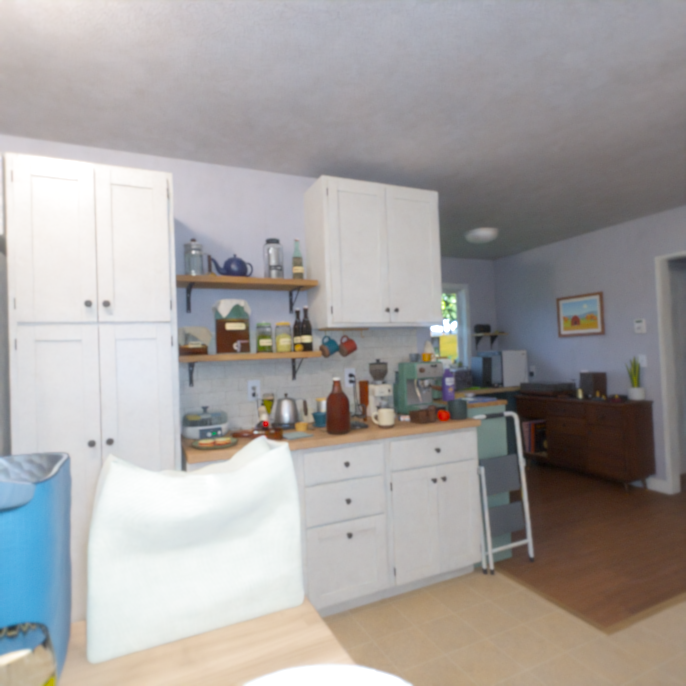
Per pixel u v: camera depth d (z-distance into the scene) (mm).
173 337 1934
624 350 4206
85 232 1791
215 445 1969
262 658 596
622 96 2047
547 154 2633
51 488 528
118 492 614
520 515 2758
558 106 2111
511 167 2803
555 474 4593
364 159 2606
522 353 5185
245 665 584
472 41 1644
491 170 2838
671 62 1812
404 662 1894
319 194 2578
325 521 2165
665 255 3846
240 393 2600
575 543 2971
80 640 650
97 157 2343
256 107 2022
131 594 621
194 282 2316
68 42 1570
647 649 1917
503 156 2638
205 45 1611
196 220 2541
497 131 2331
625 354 4199
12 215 1708
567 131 2361
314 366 2799
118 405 1825
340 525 2197
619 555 2779
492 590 2432
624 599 2298
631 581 2470
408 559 2361
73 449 1753
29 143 2219
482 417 2724
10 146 2185
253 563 692
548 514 3504
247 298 2647
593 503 3709
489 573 2618
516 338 5391
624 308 4196
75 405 1761
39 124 2095
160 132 2210
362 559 2249
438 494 2447
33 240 1723
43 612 508
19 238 1698
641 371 4070
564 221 4061
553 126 2301
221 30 1541
